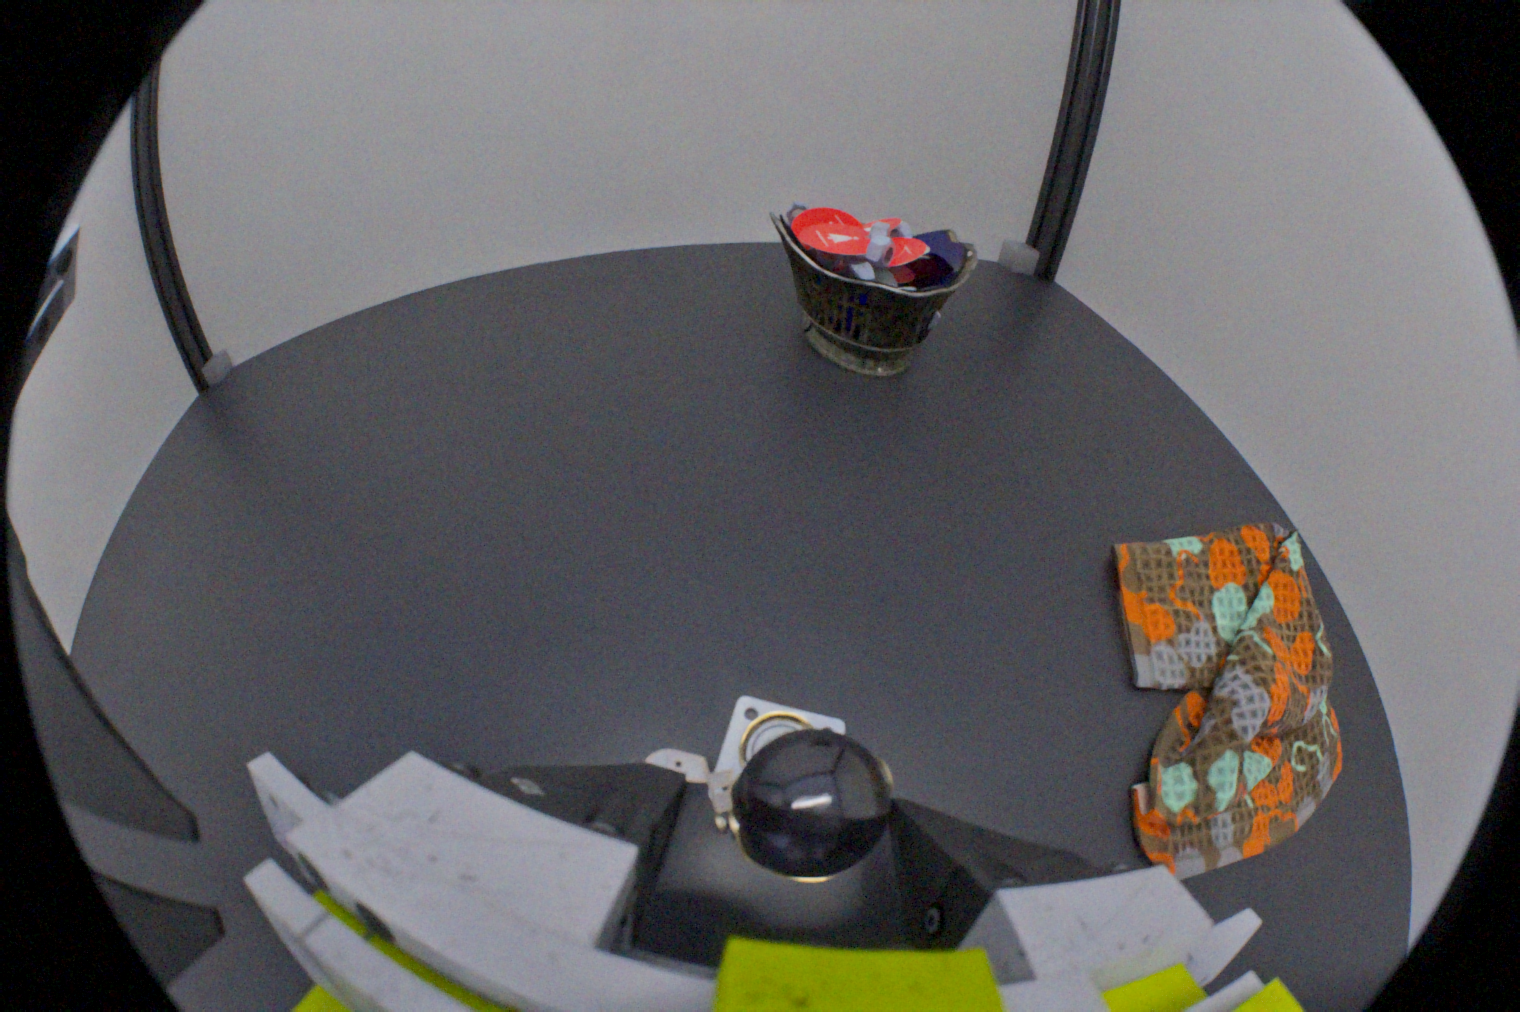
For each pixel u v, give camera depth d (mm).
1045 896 52
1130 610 178
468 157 321
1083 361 358
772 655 170
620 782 87
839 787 92
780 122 375
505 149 330
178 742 82
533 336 319
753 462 236
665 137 368
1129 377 354
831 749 101
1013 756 145
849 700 160
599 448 237
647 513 210
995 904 53
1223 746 113
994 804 134
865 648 173
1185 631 164
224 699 112
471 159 324
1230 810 113
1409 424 103
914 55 320
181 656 113
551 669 159
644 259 432
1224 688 132
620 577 187
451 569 182
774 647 172
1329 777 101
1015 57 312
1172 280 337
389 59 194
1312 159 110
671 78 319
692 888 115
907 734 152
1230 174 212
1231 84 147
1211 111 191
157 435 227
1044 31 277
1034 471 248
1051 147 401
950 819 100
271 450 230
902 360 298
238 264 258
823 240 249
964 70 332
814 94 354
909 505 223
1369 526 157
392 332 342
